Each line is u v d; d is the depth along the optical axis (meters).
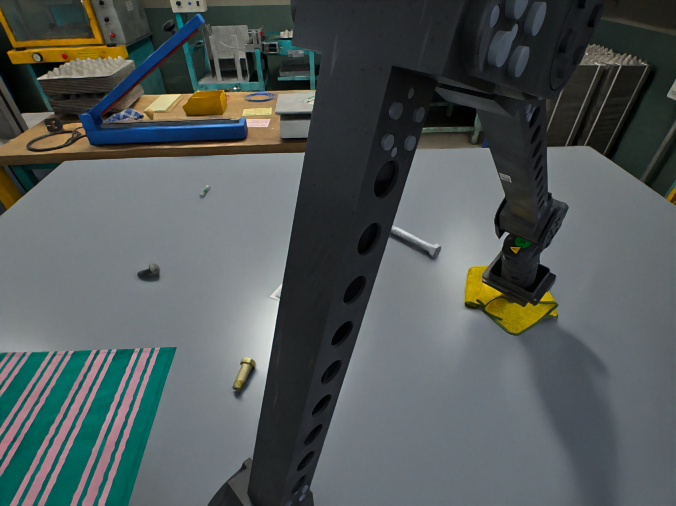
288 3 3.261
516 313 0.669
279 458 0.214
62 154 1.239
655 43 2.204
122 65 1.542
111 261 0.795
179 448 0.490
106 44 2.732
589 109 2.372
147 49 3.248
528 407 0.535
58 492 0.445
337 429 0.511
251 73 3.137
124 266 0.782
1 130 1.442
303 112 1.235
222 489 0.279
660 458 0.476
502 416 0.524
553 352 0.610
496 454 0.484
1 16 2.586
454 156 1.211
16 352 0.607
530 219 0.449
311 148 0.142
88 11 2.622
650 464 0.470
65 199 1.001
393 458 0.481
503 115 0.218
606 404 0.537
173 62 3.499
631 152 2.438
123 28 2.769
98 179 1.092
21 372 0.578
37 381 0.565
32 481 0.454
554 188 1.045
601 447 0.488
